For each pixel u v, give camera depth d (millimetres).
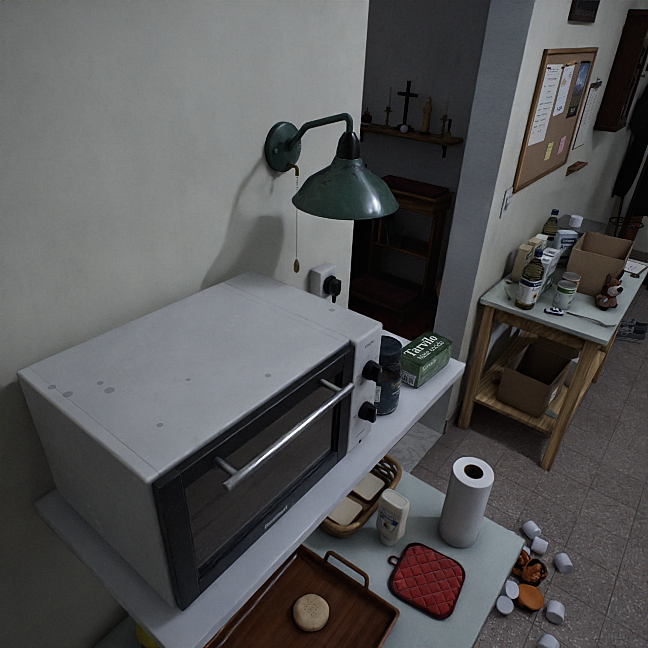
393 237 3744
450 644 1018
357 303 3800
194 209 832
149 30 669
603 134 3189
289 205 1019
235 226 920
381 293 3590
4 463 721
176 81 726
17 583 812
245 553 716
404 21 3221
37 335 694
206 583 641
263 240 994
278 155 918
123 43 648
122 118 682
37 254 655
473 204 2026
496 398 2535
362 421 865
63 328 721
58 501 780
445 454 2495
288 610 1059
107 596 995
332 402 651
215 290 866
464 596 1105
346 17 959
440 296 2294
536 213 2566
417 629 1041
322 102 989
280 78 881
